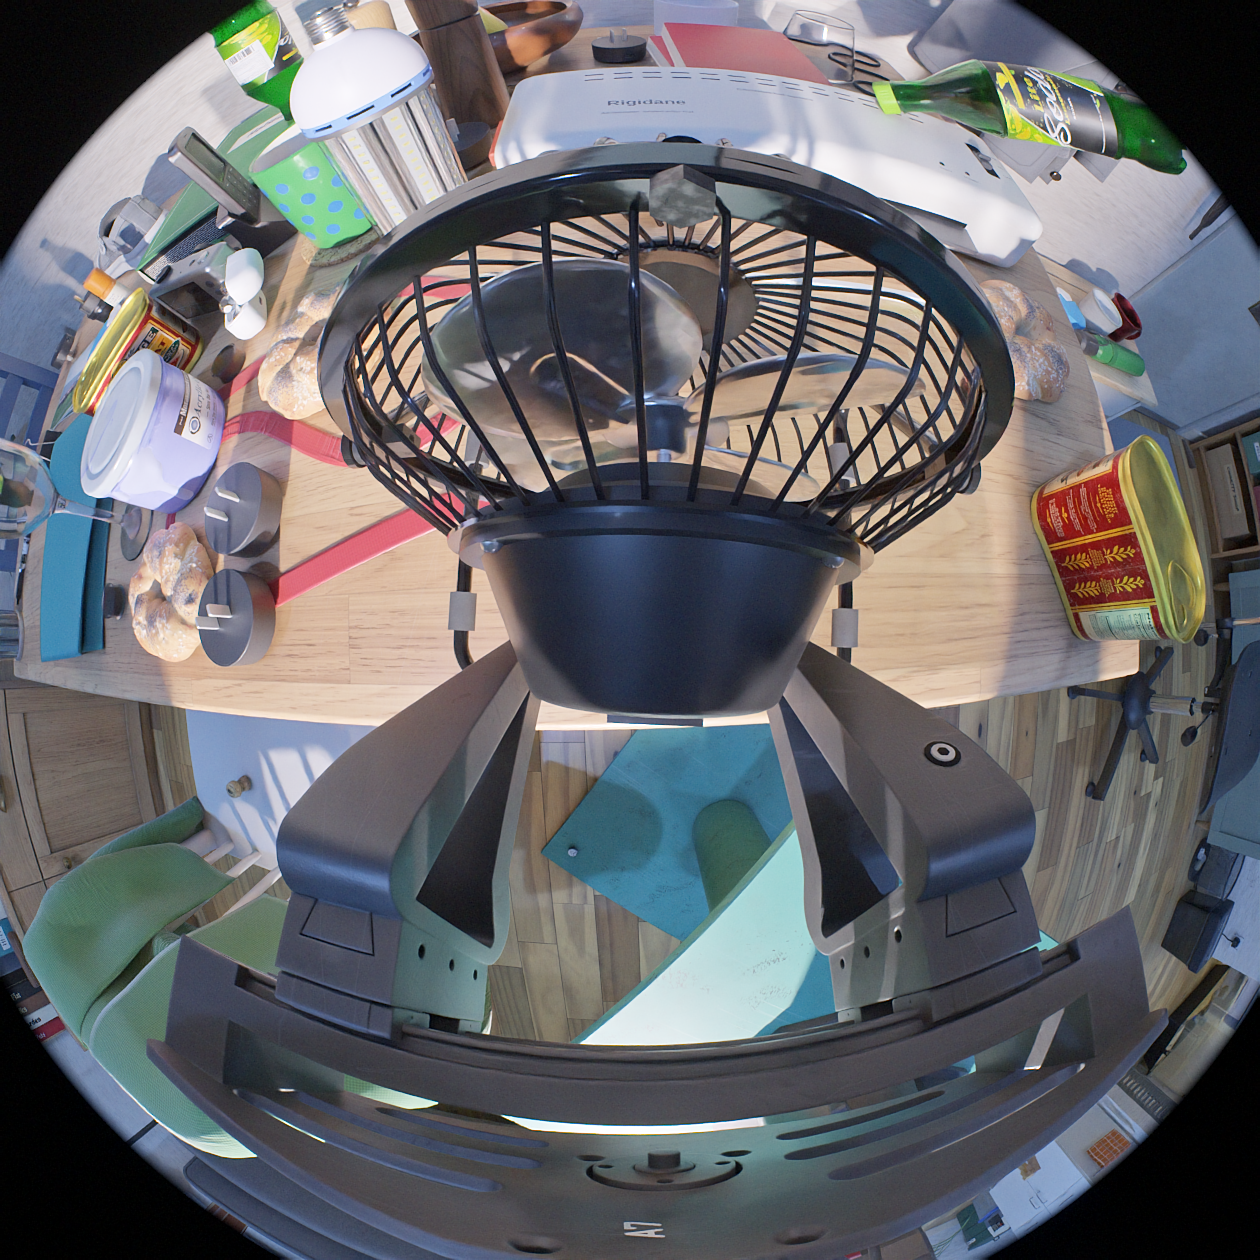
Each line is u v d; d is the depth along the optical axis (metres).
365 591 0.218
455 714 0.078
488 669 0.092
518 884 0.940
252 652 0.201
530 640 0.075
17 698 0.427
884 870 0.079
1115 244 0.369
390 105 0.101
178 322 0.195
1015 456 0.211
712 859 0.705
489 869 0.082
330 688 0.216
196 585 0.203
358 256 0.228
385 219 0.181
